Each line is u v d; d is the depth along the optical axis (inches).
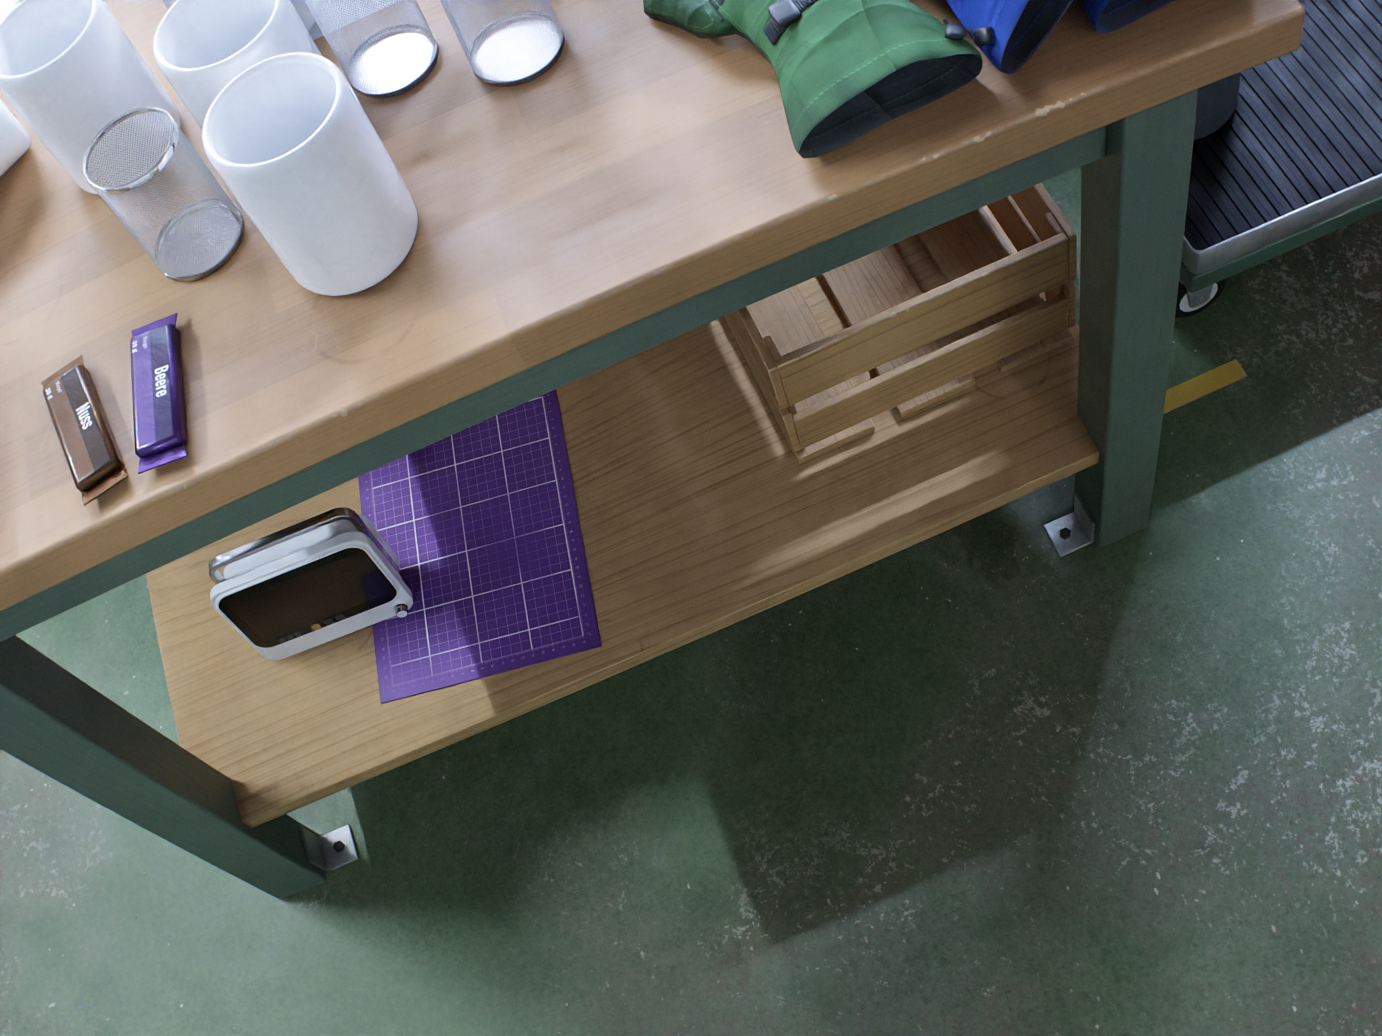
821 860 57.12
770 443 57.23
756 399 58.25
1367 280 63.78
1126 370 48.94
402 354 34.27
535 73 37.36
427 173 36.75
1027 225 55.18
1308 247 65.16
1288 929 52.17
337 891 60.35
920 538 54.78
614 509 57.26
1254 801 54.64
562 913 58.14
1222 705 56.62
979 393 56.43
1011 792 56.84
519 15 38.61
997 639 59.80
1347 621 57.03
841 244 39.35
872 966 54.84
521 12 35.67
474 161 36.61
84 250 38.22
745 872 57.50
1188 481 61.21
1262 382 62.57
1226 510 60.27
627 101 36.51
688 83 36.39
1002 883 55.29
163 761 49.68
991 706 58.58
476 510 58.37
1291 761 55.02
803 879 56.92
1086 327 49.29
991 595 60.72
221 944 60.21
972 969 54.03
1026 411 55.68
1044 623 59.70
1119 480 55.84
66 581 39.04
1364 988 50.53
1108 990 52.62
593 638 54.86
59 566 34.54
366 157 32.77
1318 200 59.61
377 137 33.57
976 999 53.49
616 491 57.61
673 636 54.37
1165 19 34.51
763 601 54.39
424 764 62.24
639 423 58.80
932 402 56.50
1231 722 56.24
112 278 37.48
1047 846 55.58
